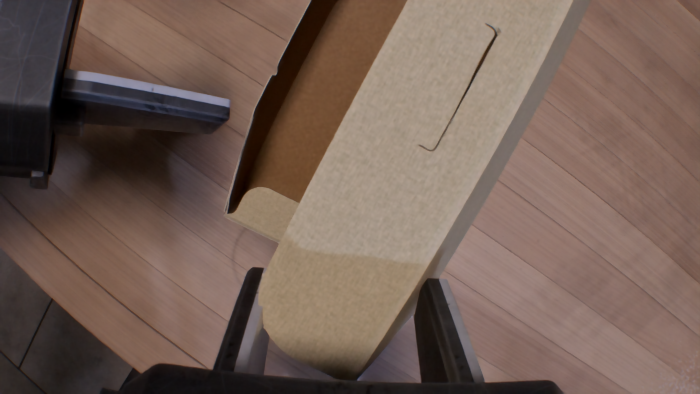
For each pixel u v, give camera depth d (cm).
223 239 35.7
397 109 11.8
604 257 36.7
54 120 12.5
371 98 11.8
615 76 38.1
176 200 35.8
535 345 35.9
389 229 12.5
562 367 35.8
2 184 35.2
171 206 35.7
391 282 12.8
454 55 11.5
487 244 36.4
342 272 12.8
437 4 11.2
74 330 121.4
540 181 37.0
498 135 11.8
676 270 36.9
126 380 104.5
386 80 11.7
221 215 35.8
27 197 35.2
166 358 34.7
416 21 11.3
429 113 11.8
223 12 37.2
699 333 36.5
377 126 11.9
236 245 35.7
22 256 34.8
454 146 12.0
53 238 35.1
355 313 13.1
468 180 12.1
